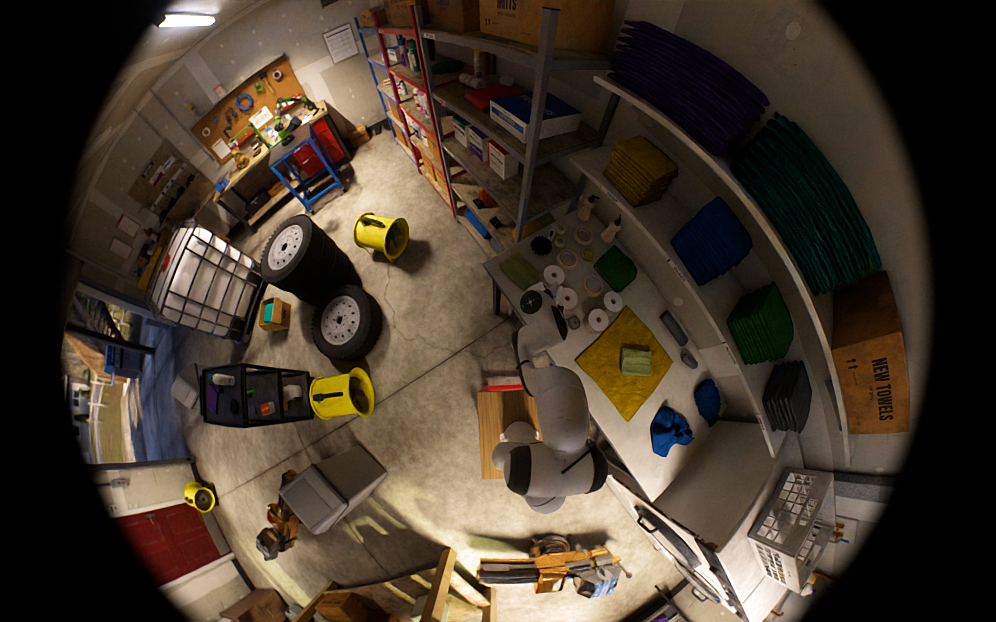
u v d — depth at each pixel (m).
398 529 1.300
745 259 0.545
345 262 1.994
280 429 1.510
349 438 1.557
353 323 1.685
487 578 0.897
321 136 2.034
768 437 0.401
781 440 0.384
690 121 0.334
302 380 1.573
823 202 0.143
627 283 1.030
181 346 1.652
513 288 1.060
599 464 0.352
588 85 0.695
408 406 1.677
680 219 0.675
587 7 0.310
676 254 0.623
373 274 2.044
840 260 0.140
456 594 0.934
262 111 1.457
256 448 1.395
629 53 0.331
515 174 1.206
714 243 0.471
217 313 1.338
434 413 1.666
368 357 1.795
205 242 1.087
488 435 0.975
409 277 2.034
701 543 0.371
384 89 1.745
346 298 1.761
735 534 0.294
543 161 0.780
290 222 1.479
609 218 1.126
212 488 1.025
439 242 2.152
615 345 0.973
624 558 1.156
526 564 1.020
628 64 0.364
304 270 1.439
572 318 0.998
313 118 1.750
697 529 0.442
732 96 0.211
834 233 0.137
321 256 1.573
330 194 2.430
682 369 0.929
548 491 0.335
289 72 1.323
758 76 0.187
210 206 1.696
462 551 1.254
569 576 0.907
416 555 1.212
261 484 1.256
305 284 1.564
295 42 1.062
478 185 1.692
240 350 1.737
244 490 1.174
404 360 1.796
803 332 0.376
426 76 0.884
